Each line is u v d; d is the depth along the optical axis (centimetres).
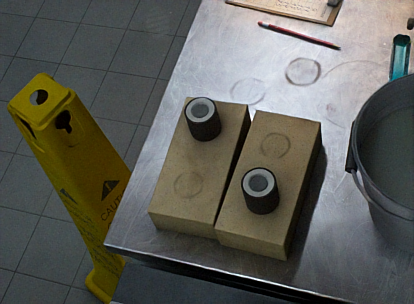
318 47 130.2
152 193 119.9
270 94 126.5
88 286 205.2
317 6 134.9
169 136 125.5
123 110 242.1
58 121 147.6
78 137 137.1
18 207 228.7
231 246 111.4
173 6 263.8
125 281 110.0
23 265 217.2
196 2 262.9
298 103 124.4
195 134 114.7
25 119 129.5
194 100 113.8
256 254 110.8
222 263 111.0
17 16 275.6
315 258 108.7
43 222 224.1
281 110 124.2
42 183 232.1
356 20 131.9
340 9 134.0
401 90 100.9
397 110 104.0
